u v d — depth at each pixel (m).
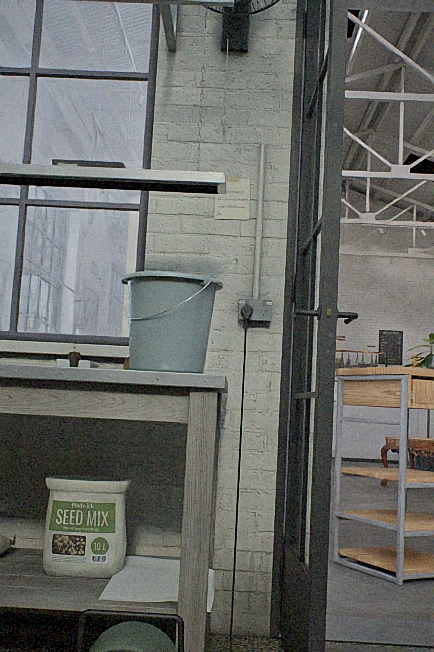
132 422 2.613
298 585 2.135
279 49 2.748
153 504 2.582
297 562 2.250
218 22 2.764
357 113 13.517
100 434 2.611
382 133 13.924
